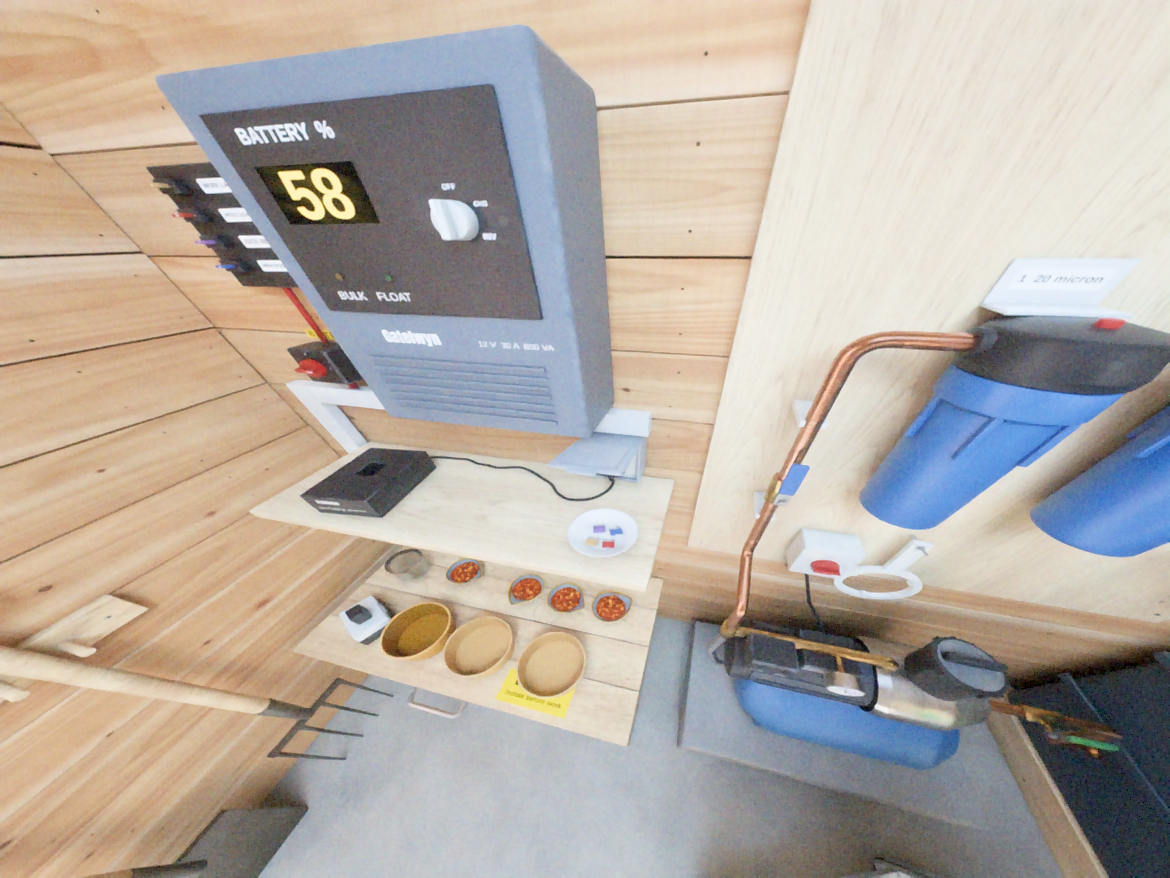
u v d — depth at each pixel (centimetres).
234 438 69.8
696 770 92.6
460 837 82.7
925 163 28.1
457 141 25.0
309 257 34.6
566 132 26.5
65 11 34.6
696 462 63.0
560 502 61.7
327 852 80.9
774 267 35.8
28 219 45.4
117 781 62.8
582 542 52.4
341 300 37.7
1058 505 43.2
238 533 73.2
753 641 63.2
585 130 29.3
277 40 32.7
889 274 34.1
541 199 26.8
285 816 82.1
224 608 73.3
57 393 49.8
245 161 29.2
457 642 82.9
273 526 79.2
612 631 86.8
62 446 51.0
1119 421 39.7
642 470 63.3
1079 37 22.5
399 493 61.7
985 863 78.5
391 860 79.8
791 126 28.2
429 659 81.5
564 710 72.5
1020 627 80.4
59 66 38.3
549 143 24.7
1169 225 27.7
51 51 37.4
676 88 29.4
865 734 71.7
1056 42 22.8
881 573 72.9
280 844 81.6
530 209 27.5
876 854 79.8
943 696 59.9
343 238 32.3
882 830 83.0
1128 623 70.4
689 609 117.4
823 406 38.6
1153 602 61.1
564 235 29.2
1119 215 27.9
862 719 72.3
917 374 40.7
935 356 38.8
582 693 75.2
